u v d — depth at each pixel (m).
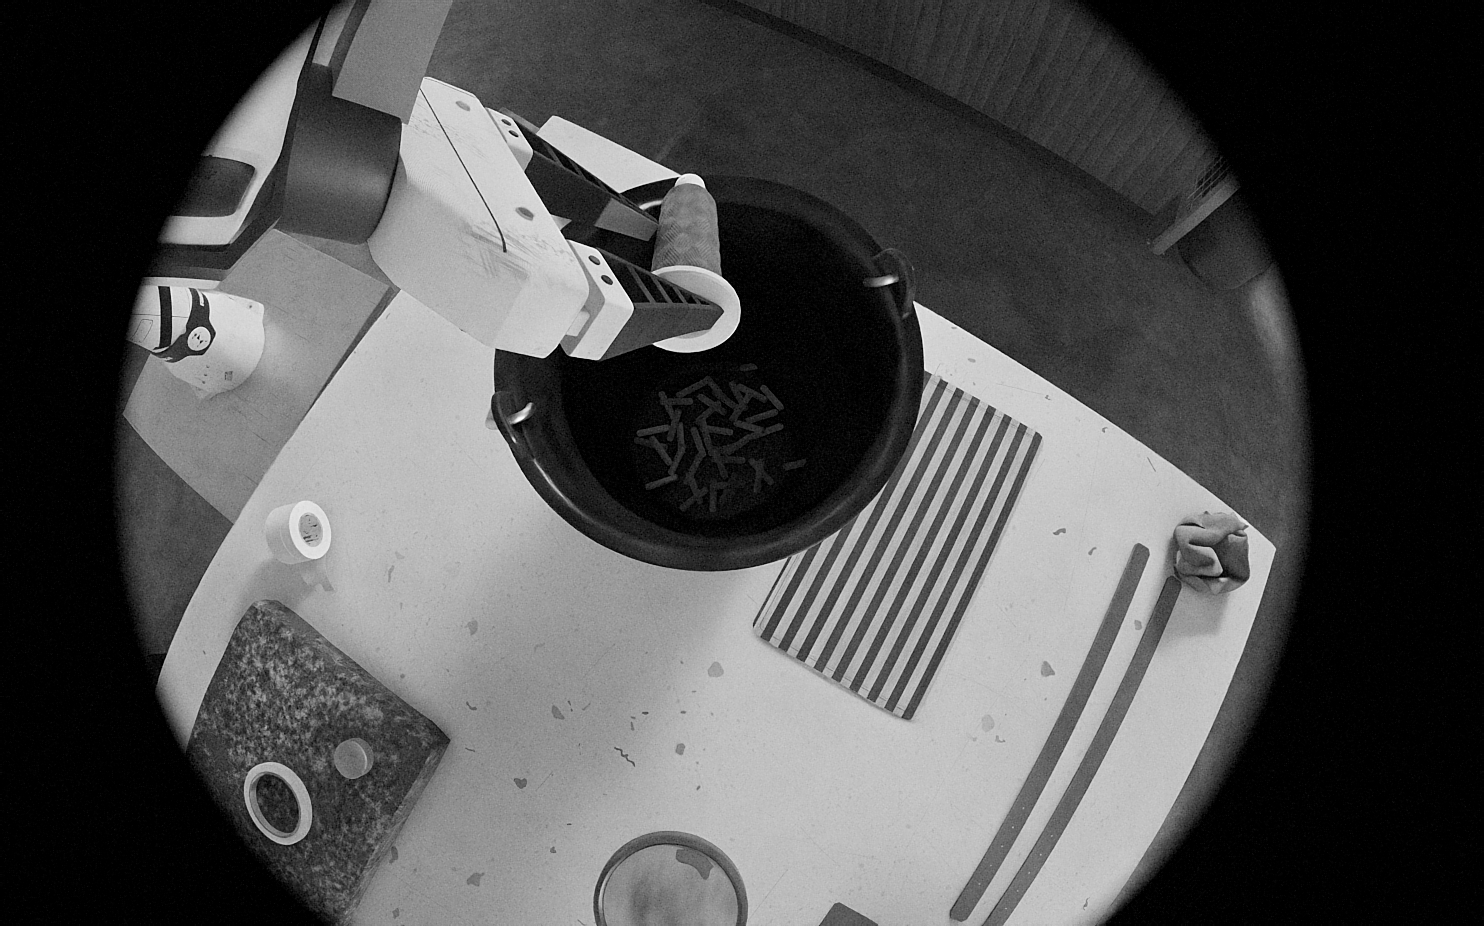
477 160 0.154
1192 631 0.574
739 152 1.596
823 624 0.583
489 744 0.564
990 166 1.582
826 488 0.419
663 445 0.606
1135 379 1.434
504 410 0.341
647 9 1.740
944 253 1.517
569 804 0.550
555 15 1.745
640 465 0.616
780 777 0.554
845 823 0.543
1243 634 0.570
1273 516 1.344
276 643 0.543
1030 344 1.457
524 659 0.582
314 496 0.622
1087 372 1.439
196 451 0.732
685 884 0.461
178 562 1.362
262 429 0.737
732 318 0.254
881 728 0.562
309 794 0.509
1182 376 1.434
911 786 0.549
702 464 0.615
